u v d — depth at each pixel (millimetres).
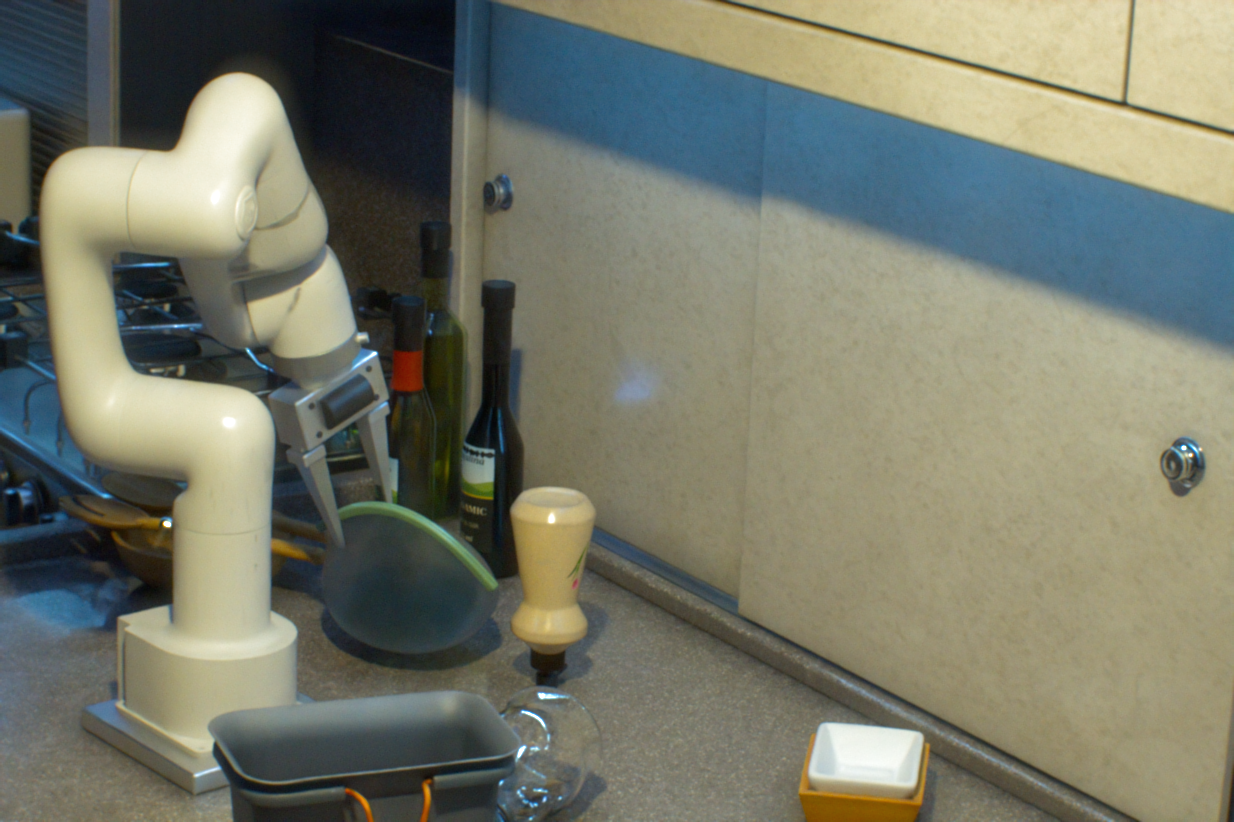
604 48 2831
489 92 3008
